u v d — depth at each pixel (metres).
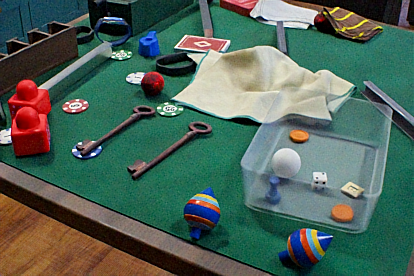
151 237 0.535
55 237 1.562
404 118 0.711
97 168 0.631
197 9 1.115
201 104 0.752
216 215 0.523
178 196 0.588
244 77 0.796
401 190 0.595
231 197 0.586
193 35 0.987
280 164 0.590
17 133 0.627
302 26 1.023
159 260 0.529
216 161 0.644
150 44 0.890
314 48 0.941
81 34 0.998
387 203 0.576
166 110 0.741
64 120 0.725
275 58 0.818
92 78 0.835
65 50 0.878
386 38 0.994
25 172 0.624
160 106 0.751
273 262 0.503
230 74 0.817
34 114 0.634
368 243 0.523
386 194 0.589
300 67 0.788
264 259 0.506
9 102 0.695
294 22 1.037
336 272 0.490
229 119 0.728
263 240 0.529
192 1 1.141
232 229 0.543
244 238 0.531
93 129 0.705
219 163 0.641
